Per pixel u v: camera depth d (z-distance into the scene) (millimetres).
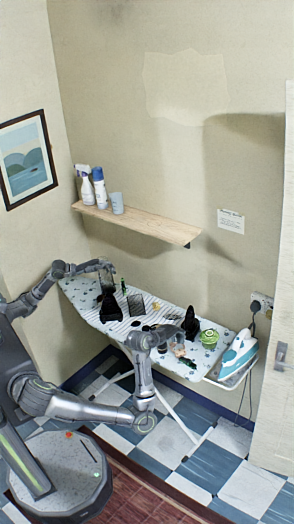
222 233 1713
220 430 2325
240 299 1830
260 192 1482
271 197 1460
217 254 1792
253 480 1991
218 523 1789
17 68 1713
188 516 1852
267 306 1688
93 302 2125
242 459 2124
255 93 1285
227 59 1283
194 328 1804
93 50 1659
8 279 2072
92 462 1949
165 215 1894
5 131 1781
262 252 1615
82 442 2063
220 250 1768
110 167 1984
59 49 1793
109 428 2423
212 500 1922
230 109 1386
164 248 2014
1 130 1762
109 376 2804
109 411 1375
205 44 1304
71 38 1704
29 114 1840
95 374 2830
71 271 1926
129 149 1834
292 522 1715
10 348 1364
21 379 1273
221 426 2349
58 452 2012
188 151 1616
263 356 1907
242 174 1497
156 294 2248
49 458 1979
